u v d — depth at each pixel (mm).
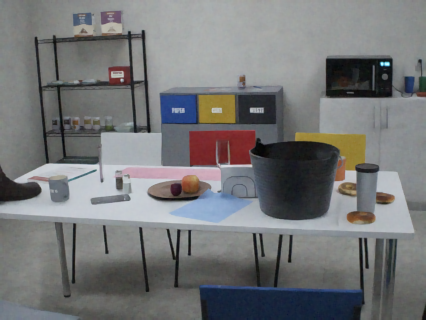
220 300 1414
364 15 4419
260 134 4448
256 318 1417
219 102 4470
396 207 2101
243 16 4660
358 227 1920
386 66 4057
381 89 4105
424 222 4010
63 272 3082
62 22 5068
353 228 1914
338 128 4230
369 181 2003
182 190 2434
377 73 4087
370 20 4417
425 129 4069
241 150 3412
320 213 2029
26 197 2397
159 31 4867
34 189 2425
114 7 4914
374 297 2677
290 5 4545
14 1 4720
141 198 2355
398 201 2169
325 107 4217
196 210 2174
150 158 3439
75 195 2433
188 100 4529
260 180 2039
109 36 4609
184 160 4657
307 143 2221
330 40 4533
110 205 2278
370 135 4182
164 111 4601
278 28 4614
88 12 4984
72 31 5065
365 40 4464
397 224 1927
